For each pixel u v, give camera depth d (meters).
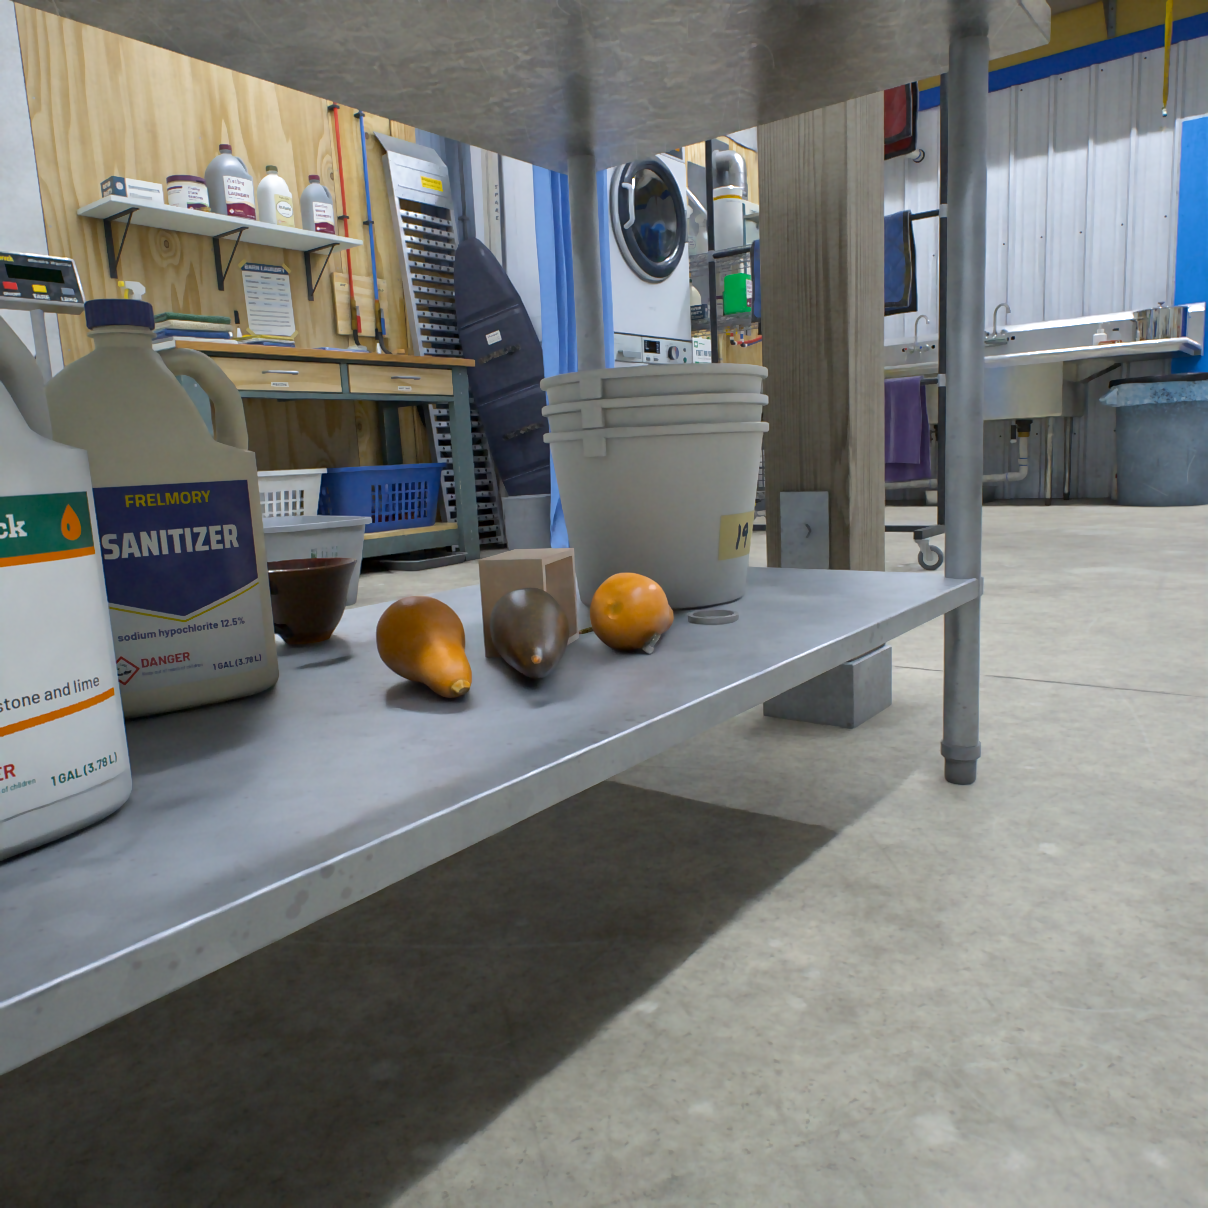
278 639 0.951
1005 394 5.604
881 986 0.748
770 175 1.375
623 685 0.691
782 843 1.026
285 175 3.899
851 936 0.826
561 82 1.104
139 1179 0.581
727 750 1.352
